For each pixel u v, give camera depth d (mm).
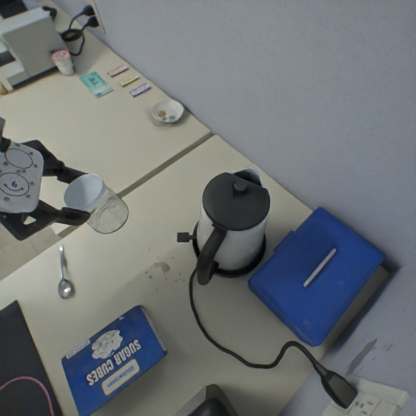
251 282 486
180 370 481
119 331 469
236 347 497
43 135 799
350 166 475
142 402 458
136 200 670
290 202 654
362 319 481
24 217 320
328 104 433
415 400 242
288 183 657
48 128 813
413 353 296
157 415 449
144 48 820
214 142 763
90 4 921
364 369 348
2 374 482
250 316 524
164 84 864
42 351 503
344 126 435
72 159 746
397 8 292
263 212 397
